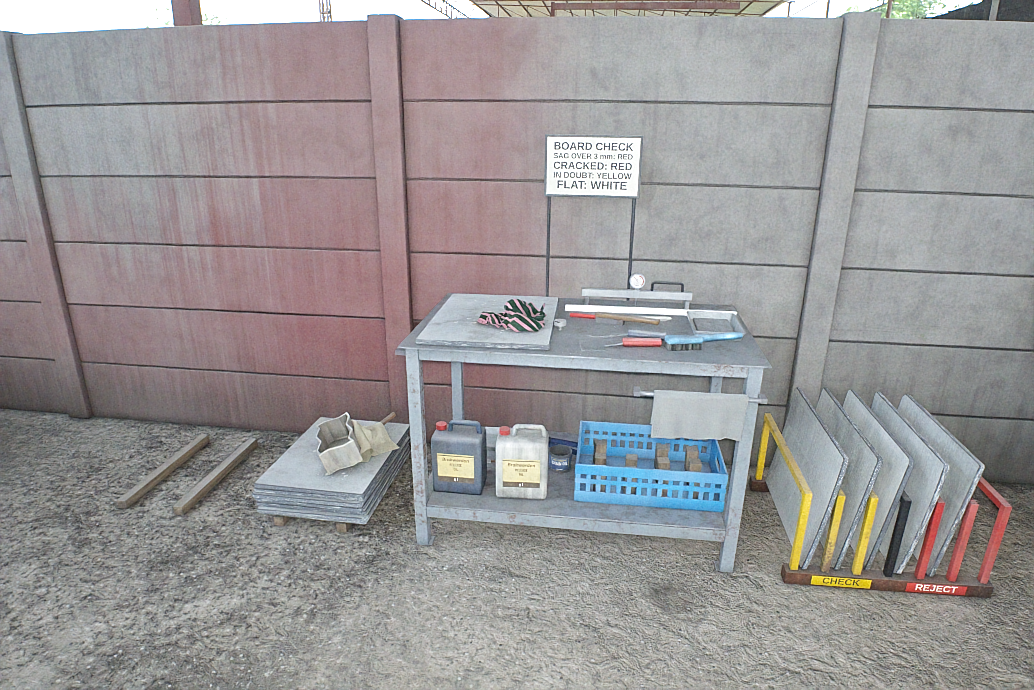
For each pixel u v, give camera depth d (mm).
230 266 2996
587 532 2496
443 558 2341
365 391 3119
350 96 2663
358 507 2429
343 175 2781
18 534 2421
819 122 2459
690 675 1844
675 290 2752
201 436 3125
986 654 1898
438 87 2609
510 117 2611
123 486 2761
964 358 2672
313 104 2696
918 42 2317
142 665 1848
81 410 3358
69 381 3306
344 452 2520
